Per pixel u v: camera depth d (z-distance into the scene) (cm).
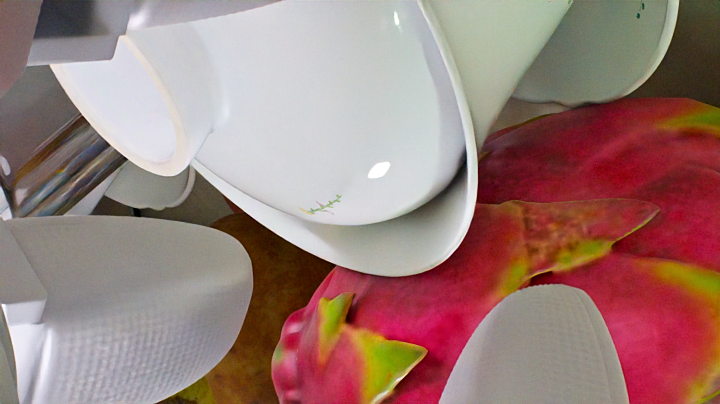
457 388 19.4
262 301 51.8
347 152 31.7
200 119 31.7
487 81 31.4
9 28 17.8
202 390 59.0
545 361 19.2
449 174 32.6
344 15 29.9
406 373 34.2
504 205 34.2
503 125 45.8
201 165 38.0
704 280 32.9
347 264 35.9
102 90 33.8
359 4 29.8
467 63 30.3
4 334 13.8
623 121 35.4
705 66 39.2
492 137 37.5
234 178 34.7
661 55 34.0
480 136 31.5
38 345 22.4
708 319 32.7
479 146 31.6
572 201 33.8
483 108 31.4
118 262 23.1
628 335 32.8
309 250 36.7
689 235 33.3
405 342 34.1
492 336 19.7
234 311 24.2
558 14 33.6
